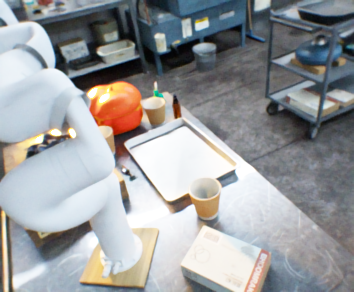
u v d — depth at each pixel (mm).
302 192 2197
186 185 1172
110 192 775
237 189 1125
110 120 1393
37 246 1046
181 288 873
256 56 4009
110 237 855
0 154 3052
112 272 895
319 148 2522
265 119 2926
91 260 970
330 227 1962
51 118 500
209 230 944
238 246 891
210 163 1250
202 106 3258
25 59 602
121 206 843
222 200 1094
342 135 2609
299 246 926
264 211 1035
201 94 3456
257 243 949
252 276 821
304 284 843
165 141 1405
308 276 858
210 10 3818
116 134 1464
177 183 1187
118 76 4110
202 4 3691
